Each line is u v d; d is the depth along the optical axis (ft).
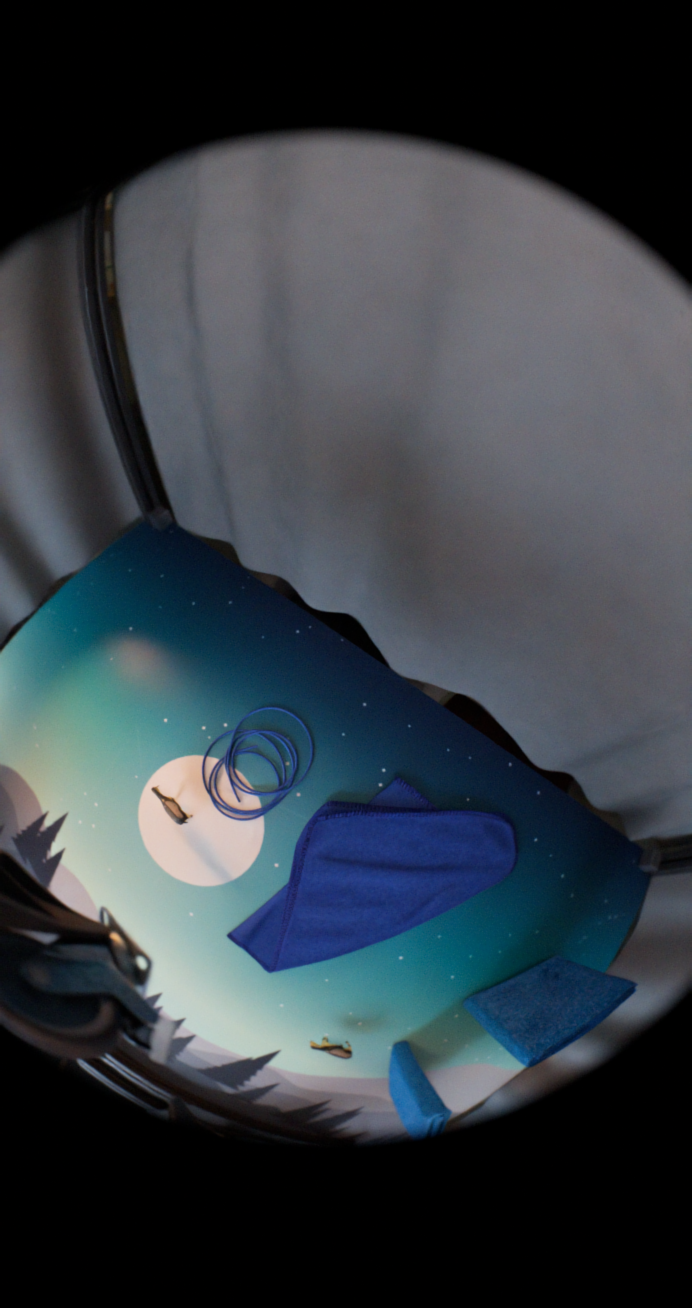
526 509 0.646
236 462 1.211
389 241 0.304
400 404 0.710
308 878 0.991
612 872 0.888
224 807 1.139
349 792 1.215
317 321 0.566
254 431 1.069
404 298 0.446
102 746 1.218
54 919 0.226
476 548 0.807
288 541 1.474
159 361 0.970
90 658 1.452
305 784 1.225
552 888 0.920
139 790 1.140
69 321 0.660
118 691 1.372
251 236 0.366
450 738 1.347
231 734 1.316
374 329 0.554
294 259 0.405
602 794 1.046
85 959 0.203
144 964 0.684
